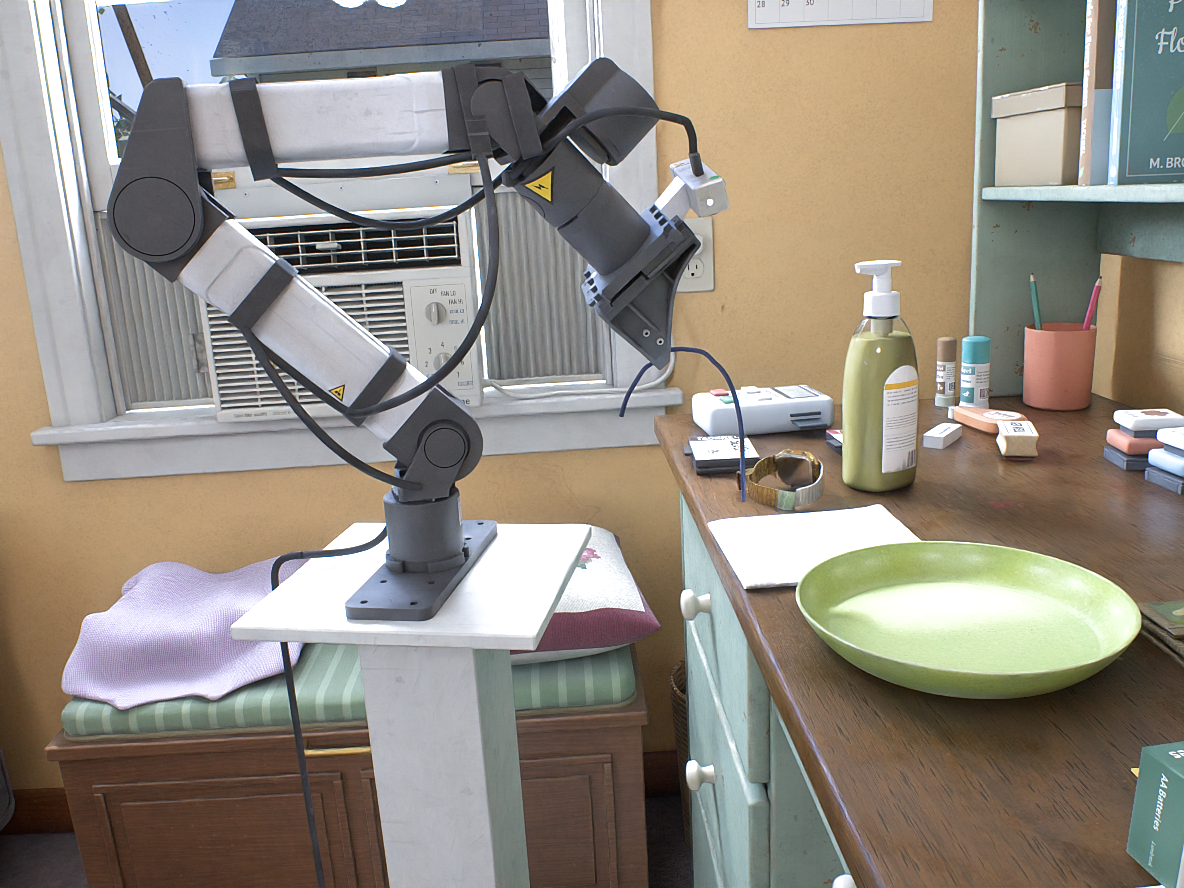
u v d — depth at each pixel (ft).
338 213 2.444
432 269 4.670
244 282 2.317
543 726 3.986
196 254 2.257
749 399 3.851
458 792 2.654
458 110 2.317
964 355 3.905
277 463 5.101
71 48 4.780
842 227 4.955
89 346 4.960
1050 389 3.910
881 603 2.193
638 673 4.315
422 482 2.480
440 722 2.606
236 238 2.276
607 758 4.056
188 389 5.301
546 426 5.106
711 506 2.997
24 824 5.582
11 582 5.262
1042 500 2.872
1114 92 3.020
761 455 3.531
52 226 4.766
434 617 2.369
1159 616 1.970
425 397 2.459
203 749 3.958
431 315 4.658
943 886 1.325
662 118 2.410
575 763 4.056
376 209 4.995
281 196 4.961
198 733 3.979
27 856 5.402
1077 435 3.552
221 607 4.262
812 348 5.105
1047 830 1.424
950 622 2.081
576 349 5.304
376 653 2.586
